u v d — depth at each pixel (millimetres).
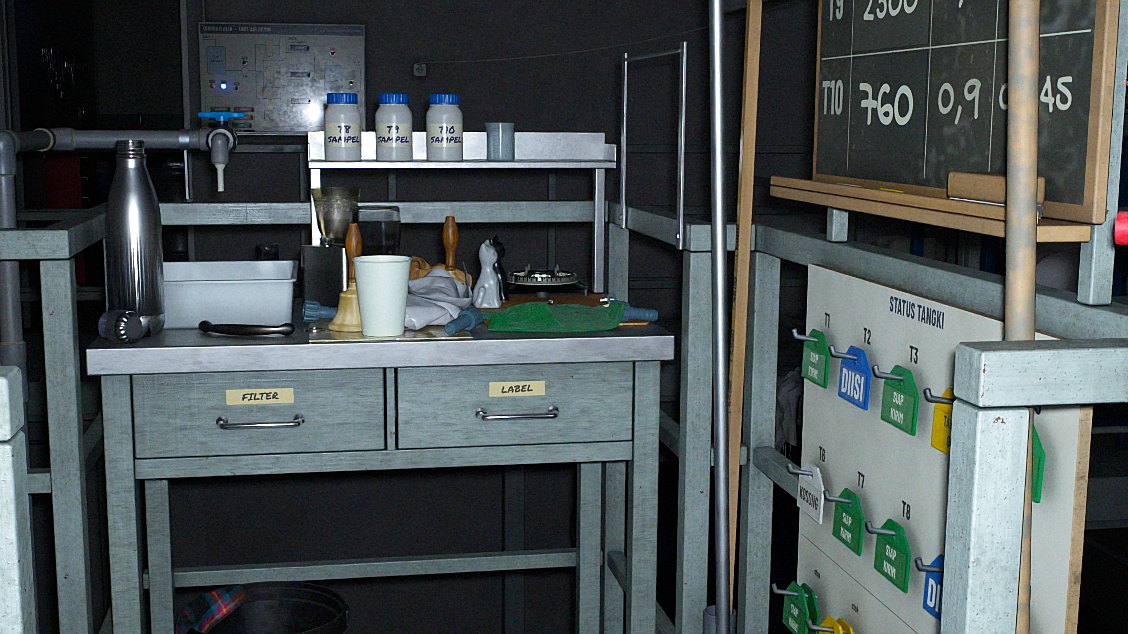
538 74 7641
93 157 8726
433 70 7533
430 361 1949
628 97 7753
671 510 6298
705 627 1975
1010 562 924
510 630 6628
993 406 906
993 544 920
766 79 7882
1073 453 1113
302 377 1948
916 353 1403
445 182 7640
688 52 7775
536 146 2422
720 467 1809
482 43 7558
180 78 12013
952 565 944
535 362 1977
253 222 2364
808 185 1550
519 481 6519
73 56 10591
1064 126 1116
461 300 2056
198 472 1947
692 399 1977
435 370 1982
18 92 7308
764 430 2005
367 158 2372
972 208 1163
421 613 8006
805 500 1690
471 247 7724
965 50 1283
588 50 7588
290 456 1967
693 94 7818
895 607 1467
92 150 5941
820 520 1644
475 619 8072
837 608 1633
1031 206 979
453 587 8016
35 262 7728
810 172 8017
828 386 1648
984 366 899
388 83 7500
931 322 1367
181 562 7703
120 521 1929
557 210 2457
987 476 911
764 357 1987
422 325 2006
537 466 7994
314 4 7364
